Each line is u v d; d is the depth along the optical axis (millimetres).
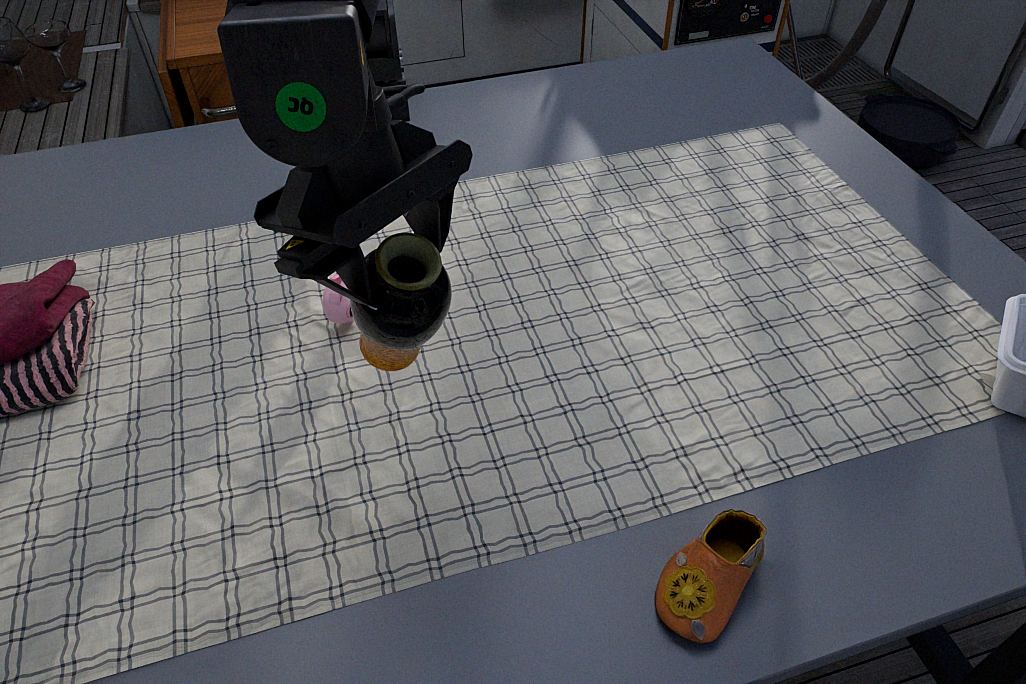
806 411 772
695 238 969
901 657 1399
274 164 1100
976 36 2462
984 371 804
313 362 826
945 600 632
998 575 647
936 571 650
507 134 1150
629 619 624
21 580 653
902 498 701
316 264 461
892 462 728
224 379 811
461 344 843
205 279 924
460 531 681
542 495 706
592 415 771
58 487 718
